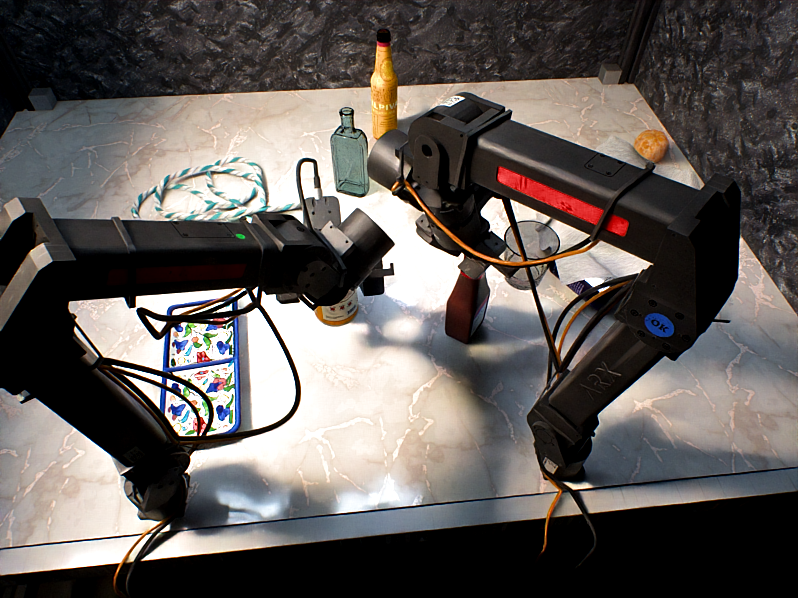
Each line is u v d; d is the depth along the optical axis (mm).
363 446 765
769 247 973
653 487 737
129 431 559
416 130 527
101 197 1091
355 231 623
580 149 471
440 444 769
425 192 582
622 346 512
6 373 410
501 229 1046
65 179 1125
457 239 577
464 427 785
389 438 773
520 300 936
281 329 891
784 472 752
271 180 1131
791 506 932
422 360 857
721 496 730
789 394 826
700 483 741
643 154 1160
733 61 1029
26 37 1196
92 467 742
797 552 1379
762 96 964
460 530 724
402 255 1000
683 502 724
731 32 1029
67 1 1151
